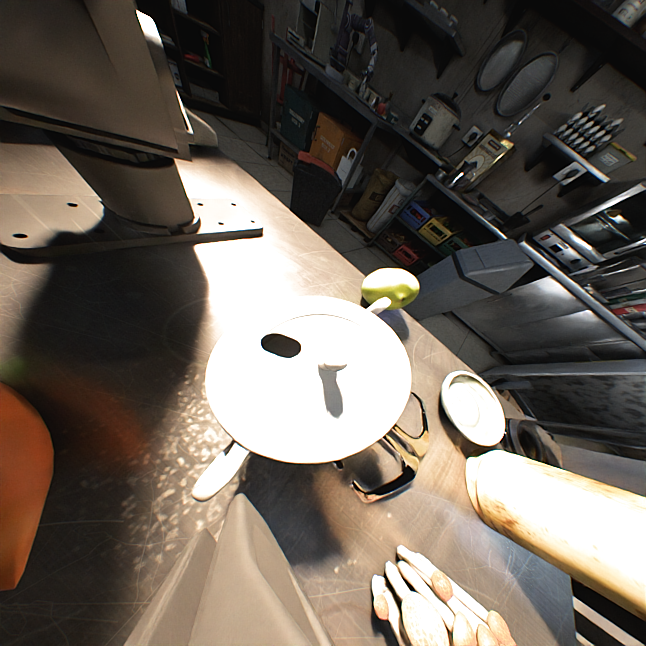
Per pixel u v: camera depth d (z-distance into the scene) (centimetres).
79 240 12.6
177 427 10.6
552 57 100.4
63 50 6.2
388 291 17.7
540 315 135.6
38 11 5.6
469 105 127.2
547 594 14.1
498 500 13.6
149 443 9.8
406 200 145.9
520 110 114.4
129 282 13.4
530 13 96.8
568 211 130.3
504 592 13.0
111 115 8.0
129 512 8.5
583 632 28.0
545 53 98.1
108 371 10.6
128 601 7.5
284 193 180.6
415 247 196.9
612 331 118.3
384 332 9.4
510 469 14.6
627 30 78.6
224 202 20.4
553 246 118.5
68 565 7.3
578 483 12.2
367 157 185.2
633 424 94.2
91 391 9.9
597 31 85.1
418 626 7.2
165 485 9.3
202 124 22.4
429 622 7.2
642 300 107.8
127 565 7.8
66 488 8.2
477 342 185.0
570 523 10.8
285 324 8.1
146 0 147.0
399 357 9.0
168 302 13.7
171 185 12.8
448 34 104.1
